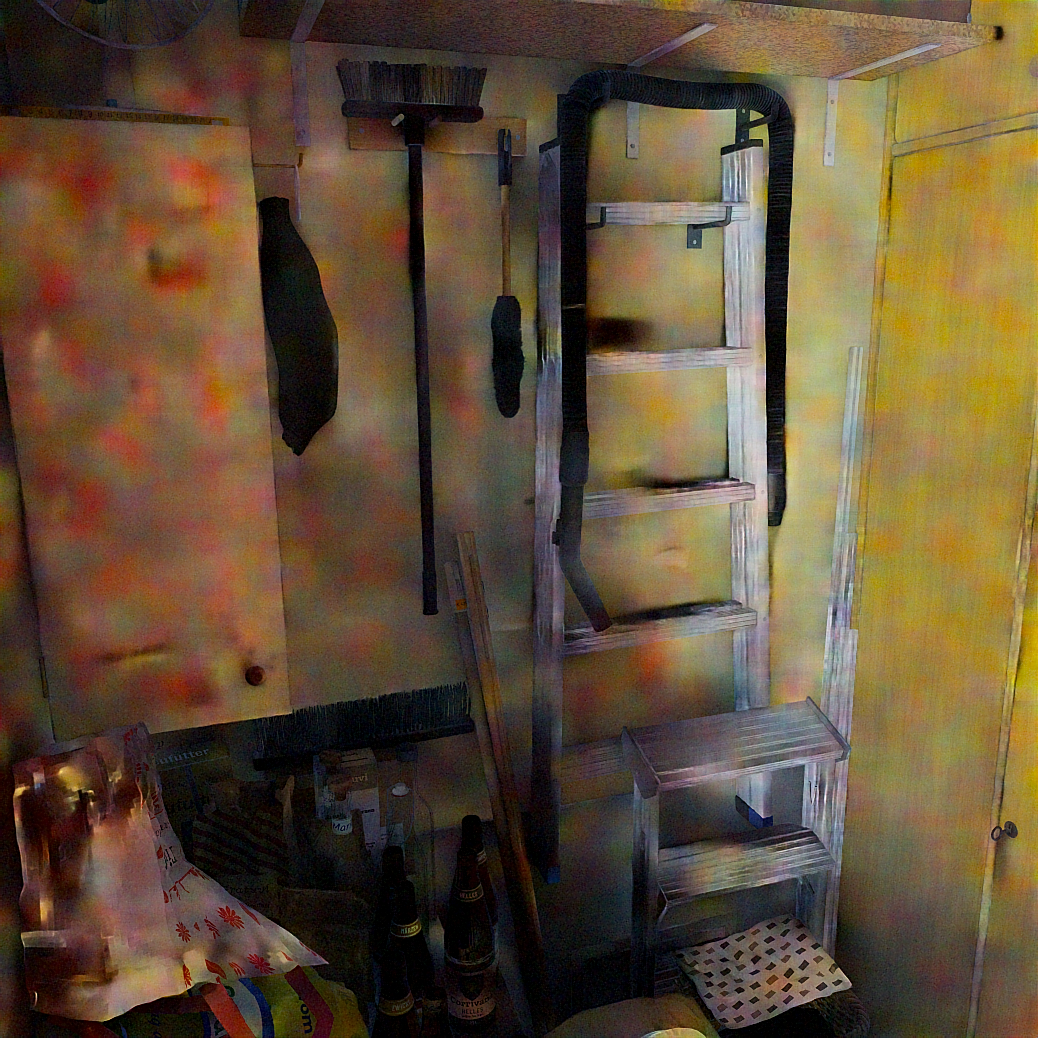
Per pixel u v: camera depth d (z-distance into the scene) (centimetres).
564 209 150.5
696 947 173.6
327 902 128.9
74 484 112.3
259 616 122.6
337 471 162.1
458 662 176.8
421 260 154.9
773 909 213.6
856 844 203.2
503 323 159.9
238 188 111.2
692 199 172.2
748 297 169.9
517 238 163.5
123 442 113.0
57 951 88.3
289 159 149.3
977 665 166.8
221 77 143.9
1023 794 159.7
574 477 159.1
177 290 111.4
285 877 136.2
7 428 109.6
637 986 180.3
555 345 159.5
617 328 172.8
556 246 156.2
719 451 185.0
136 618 117.8
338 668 169.6
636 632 175.9
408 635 172.5
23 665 106.4
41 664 115.2
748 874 176.8
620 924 200.9
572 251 151.4
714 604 188.3
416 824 181.1
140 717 120.5
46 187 105.0
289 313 121.5
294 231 124.9
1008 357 155.0
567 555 162.4
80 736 116.4
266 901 136.3
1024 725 158.3
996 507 159.9
